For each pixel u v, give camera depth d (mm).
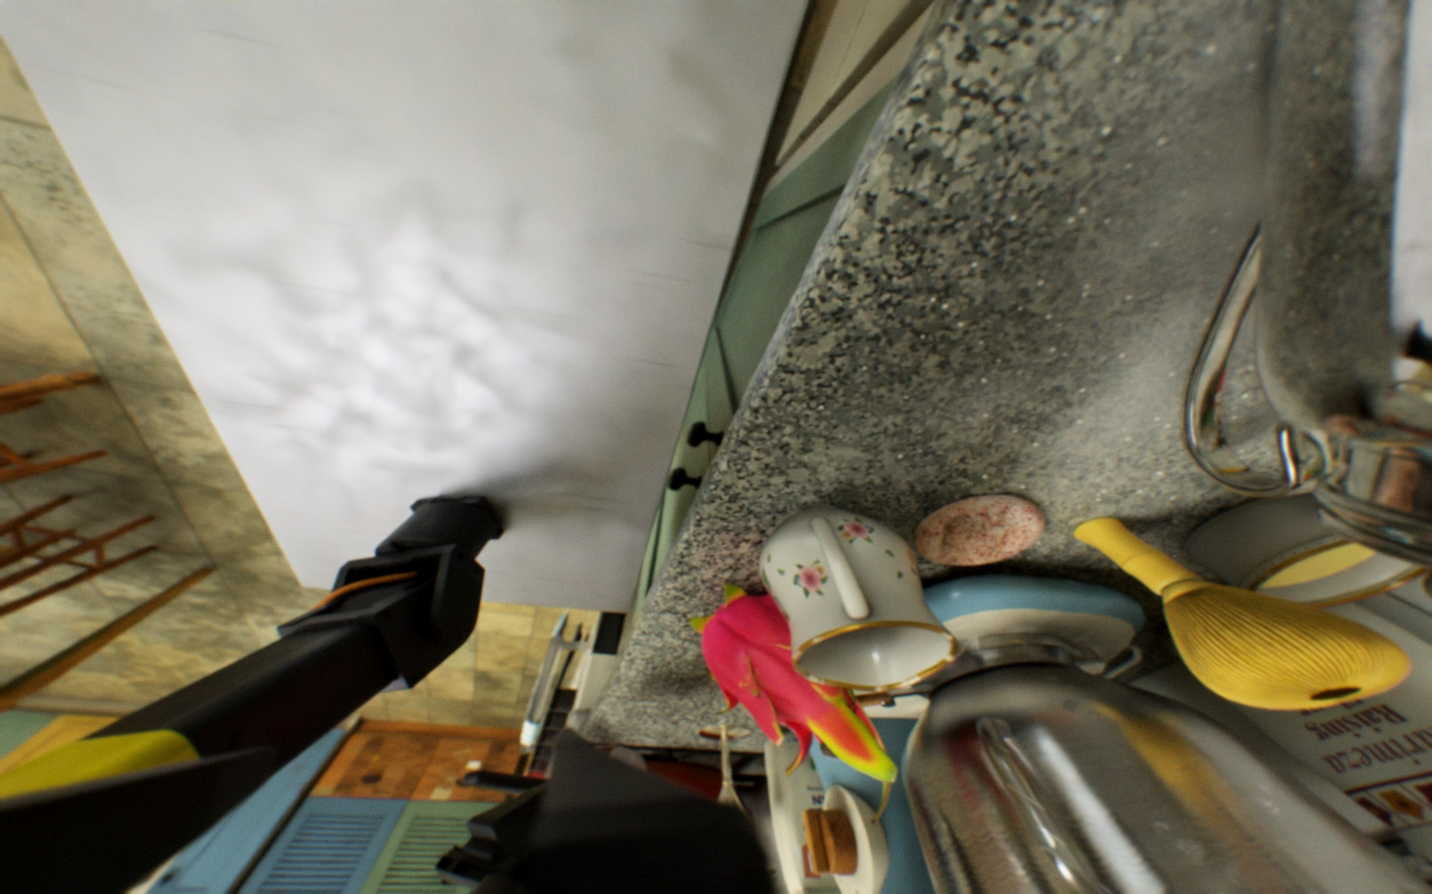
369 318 241
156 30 167
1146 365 201
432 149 193
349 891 1888
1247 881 153
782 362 195
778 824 425
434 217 210
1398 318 98
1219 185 154
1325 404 116
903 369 199
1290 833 166
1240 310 179
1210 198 157
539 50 173
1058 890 169
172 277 224
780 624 260
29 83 176
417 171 198
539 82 179
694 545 277
